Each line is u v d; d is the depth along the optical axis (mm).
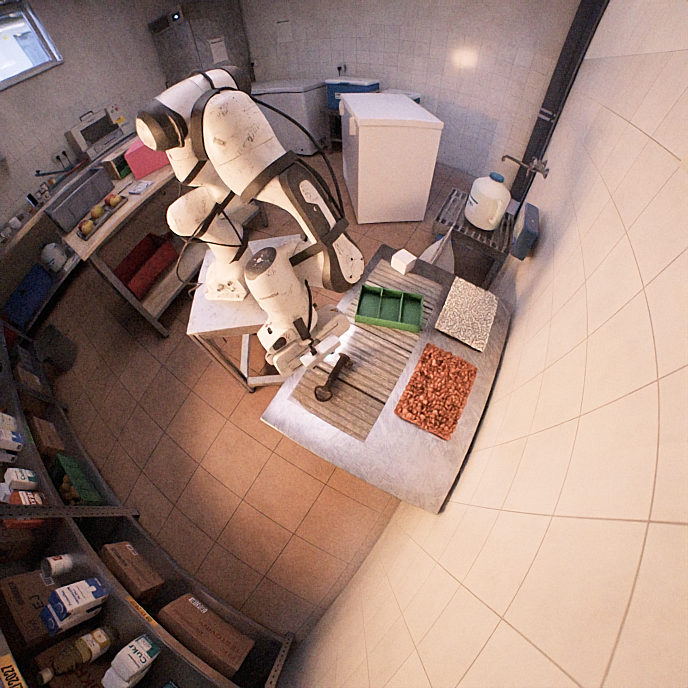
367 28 1382
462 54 1291
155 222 2199
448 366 769
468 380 750
